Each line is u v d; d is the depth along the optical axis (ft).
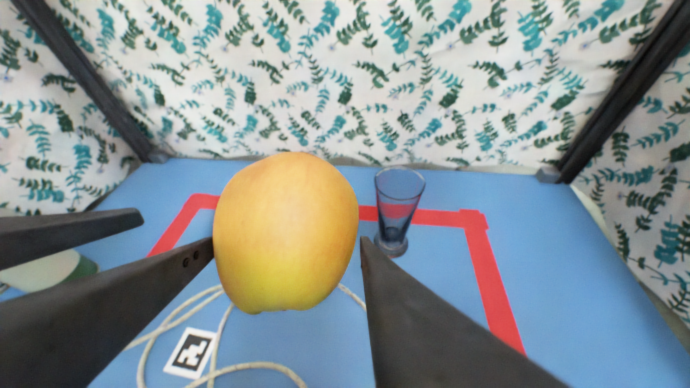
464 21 1.279
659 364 1.002
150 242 1.524
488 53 1.335
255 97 1.724
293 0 1.268
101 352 0.207
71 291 0.198
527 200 1.626
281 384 1.010
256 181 0.313
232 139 1.985
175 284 0.297
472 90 1.482
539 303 1.182
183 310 1.231
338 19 1.336
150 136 2.075
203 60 1.565
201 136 1.953
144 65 1.609
